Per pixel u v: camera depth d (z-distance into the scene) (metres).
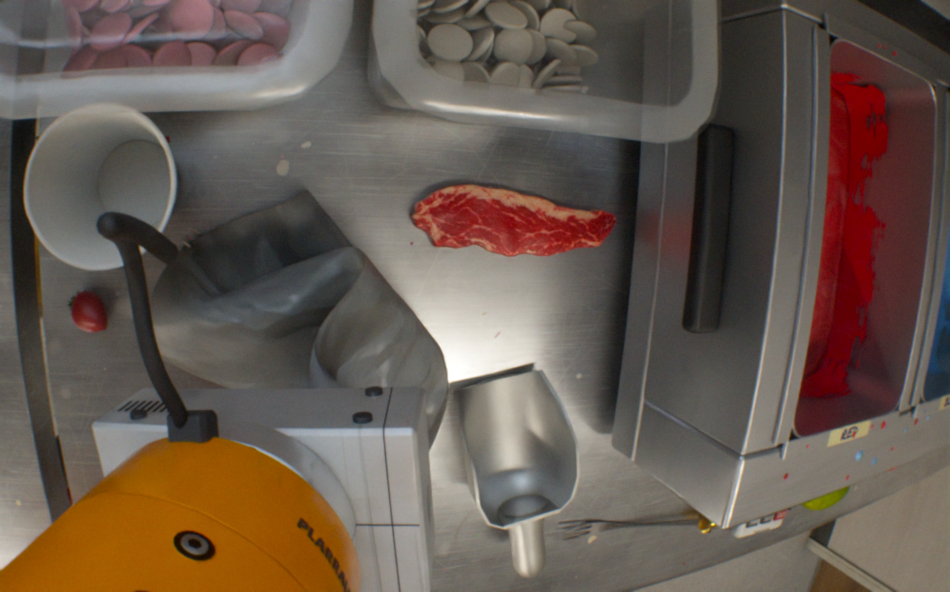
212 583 0.093
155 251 0.108
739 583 1.938
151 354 0.125
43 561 0.081
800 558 2.055
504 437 0.425
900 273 0.360
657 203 0.387
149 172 0.312
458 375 0.407
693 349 0.353
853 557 1.811
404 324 0.322
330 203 0.359
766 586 2.012
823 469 0.341
